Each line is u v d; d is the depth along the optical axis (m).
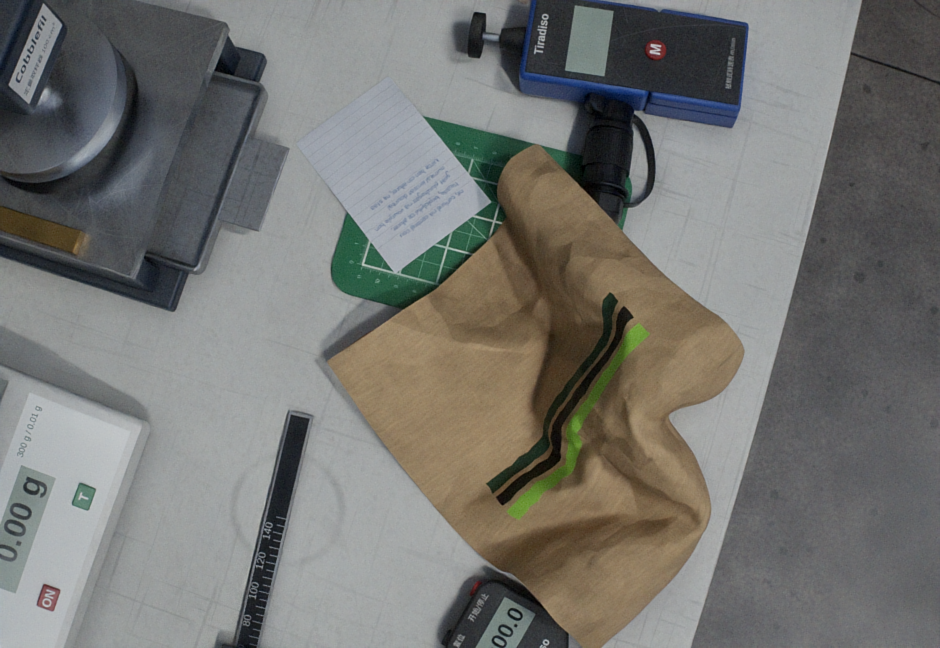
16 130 0.706
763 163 0.800
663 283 0.697
